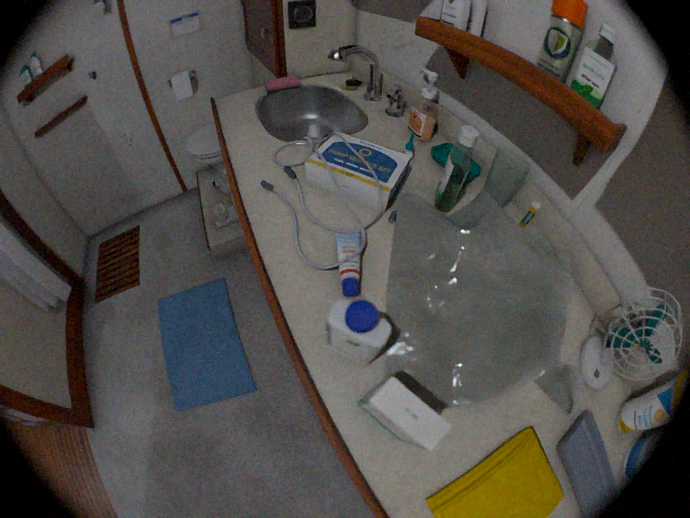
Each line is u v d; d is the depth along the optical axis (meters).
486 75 0.430
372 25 0.665
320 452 0.871
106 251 1.390
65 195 1.121
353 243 0.413
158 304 1.208
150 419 0.864
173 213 1.579
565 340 0.322
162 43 0.889
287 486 0.769
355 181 0.445
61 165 0.977
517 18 0.283
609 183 0.272
